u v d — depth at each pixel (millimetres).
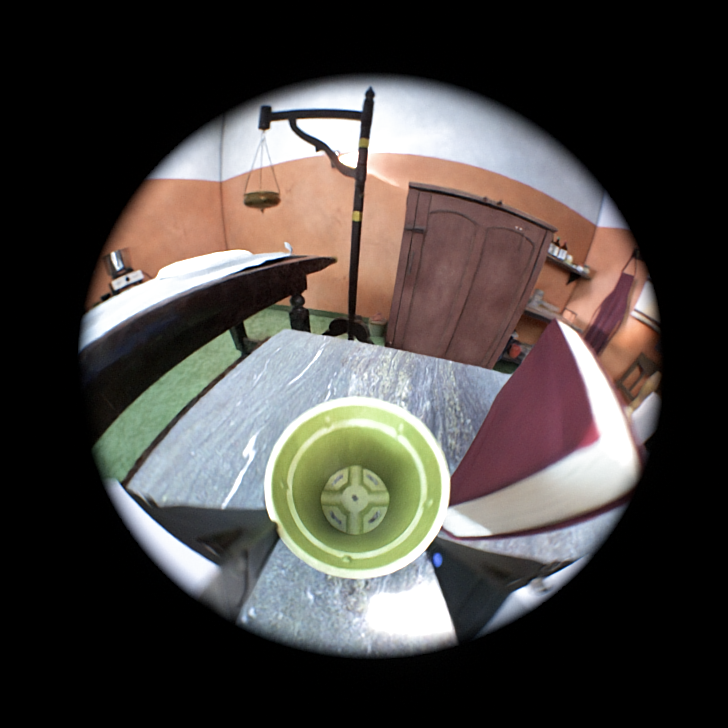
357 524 114
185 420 159
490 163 864
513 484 55
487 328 888
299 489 92
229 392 206
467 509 86
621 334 704
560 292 1317
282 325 1919
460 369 302
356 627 53
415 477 100
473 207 563
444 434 194
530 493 52
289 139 966
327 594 72
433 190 556
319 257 825
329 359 286
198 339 386
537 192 869
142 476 91
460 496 91
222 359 1338
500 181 937
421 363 304
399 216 1360
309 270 772
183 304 279
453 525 104
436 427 201
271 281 552
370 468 151
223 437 156
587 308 1070
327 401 217
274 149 1032
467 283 772
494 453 96
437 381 269
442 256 735
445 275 785
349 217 1442
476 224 605
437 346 1032
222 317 453
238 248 1792
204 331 401
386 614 62
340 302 2027
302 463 100
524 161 737
